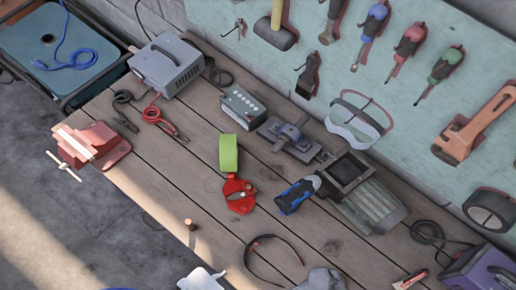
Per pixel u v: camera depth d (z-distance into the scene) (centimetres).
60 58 221.4
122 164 156.0
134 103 164.9
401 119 119.5
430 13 85.3
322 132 160.1
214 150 157.8
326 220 148.3
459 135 101.7
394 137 128.9
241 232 147.0
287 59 135.6
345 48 111.8
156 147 158.3
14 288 221.7
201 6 146.7
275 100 165.0
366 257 143.8
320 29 112.7
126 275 223.8
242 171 154.8
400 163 138.4
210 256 144.1
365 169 141.5
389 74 103.0
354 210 139.8
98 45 224.2
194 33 177.8
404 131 123.0
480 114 92.6
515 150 98.9
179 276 223.8
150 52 159.5
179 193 152.0
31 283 222.5
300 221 148.2
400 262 143.1
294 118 162.2
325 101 140.0
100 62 220.5
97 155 146.0
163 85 154.6
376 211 135.7
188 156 157.0
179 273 224.4
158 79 155.3
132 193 152.1
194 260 226.7
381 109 122.1
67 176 243.7
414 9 87.2
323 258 143.7
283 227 147.5
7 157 248.0
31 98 261.7
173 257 227.3
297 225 147.7
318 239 146.0
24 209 236.6
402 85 108.0
